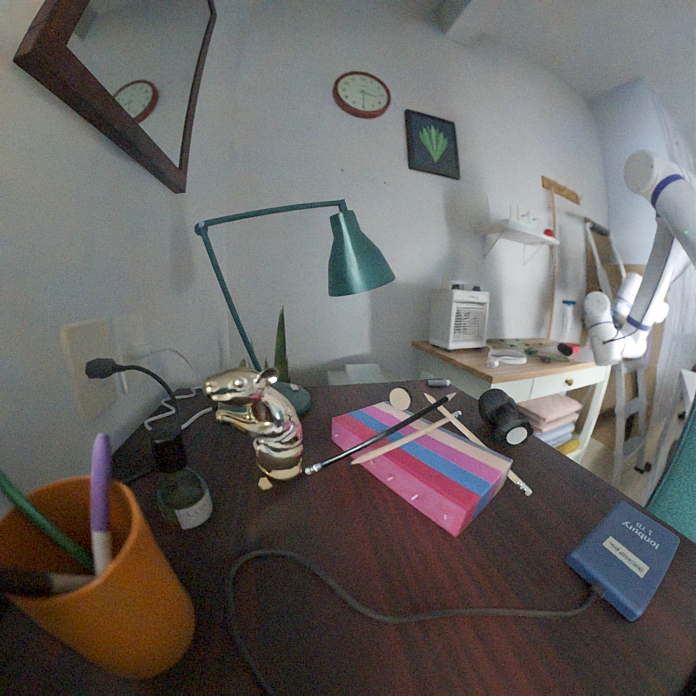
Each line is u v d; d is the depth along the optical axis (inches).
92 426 9.48
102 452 3.73
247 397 7.96
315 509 8.11
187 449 11.17
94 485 3.41
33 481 5.24
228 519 7.34
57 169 6.12
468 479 7.47
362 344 45.49
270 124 35.26
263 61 31.65
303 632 3.79
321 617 4.20
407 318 45.71
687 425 5.20
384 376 40.54
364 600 4.65
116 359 12.04
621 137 35.09
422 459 8.93
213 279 32.77
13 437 4.84
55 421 7.10
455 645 3.03
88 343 9.41
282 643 3.47
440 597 4.42
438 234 43.31
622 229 45.77
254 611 4.25
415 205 41.64
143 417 14.62
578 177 45.08
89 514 3.77
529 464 9.19
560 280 49.91
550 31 23.37
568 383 28.59
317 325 43.69
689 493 3.91
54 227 6.82
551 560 4.43
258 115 34.54
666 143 22.07
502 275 46.94
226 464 10.40
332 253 17.19
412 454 9.30
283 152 36.79
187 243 22.80
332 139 37.29
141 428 12.46
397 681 2.46
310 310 43.01
